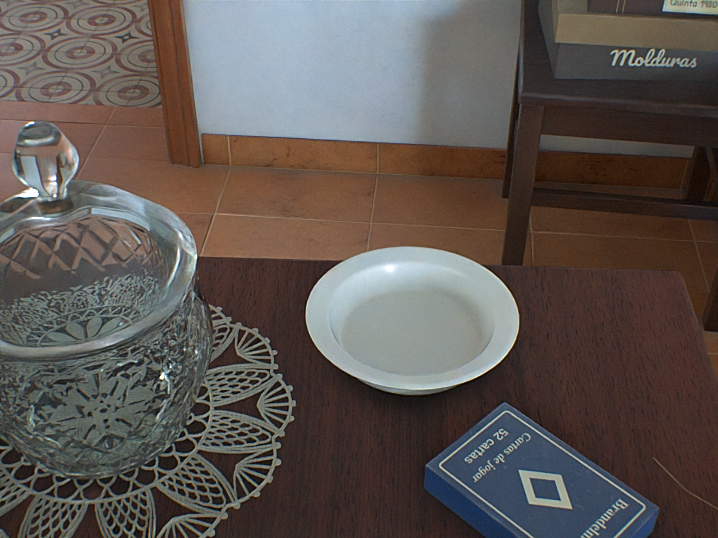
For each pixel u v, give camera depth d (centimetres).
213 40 204.8
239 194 214.8
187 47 205.4
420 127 213.5
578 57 156.0
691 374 54.2
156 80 254.2
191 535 46.0
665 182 215.6
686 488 48.2
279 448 50.1
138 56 264.4
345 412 52.0
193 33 204.2
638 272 61.0
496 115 210.0
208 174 220.8
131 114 241.0
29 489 47.9
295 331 56.8
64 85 252.1
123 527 46.2
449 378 50.3
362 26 199.9
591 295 59.3
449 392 53.1
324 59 205.3
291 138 217.6
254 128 217.5
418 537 46.0
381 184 217.9
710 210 165.9
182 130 217.2
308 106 212.7
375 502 47.5
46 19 281.7
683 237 203.4
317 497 47.7
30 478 48.4
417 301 57.8
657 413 52.0
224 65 208.3
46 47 268.4
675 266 196.1
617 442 50.4
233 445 50.1
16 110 242.3
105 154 227.1
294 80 209.0
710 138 157.4
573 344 56.0
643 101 153.2
